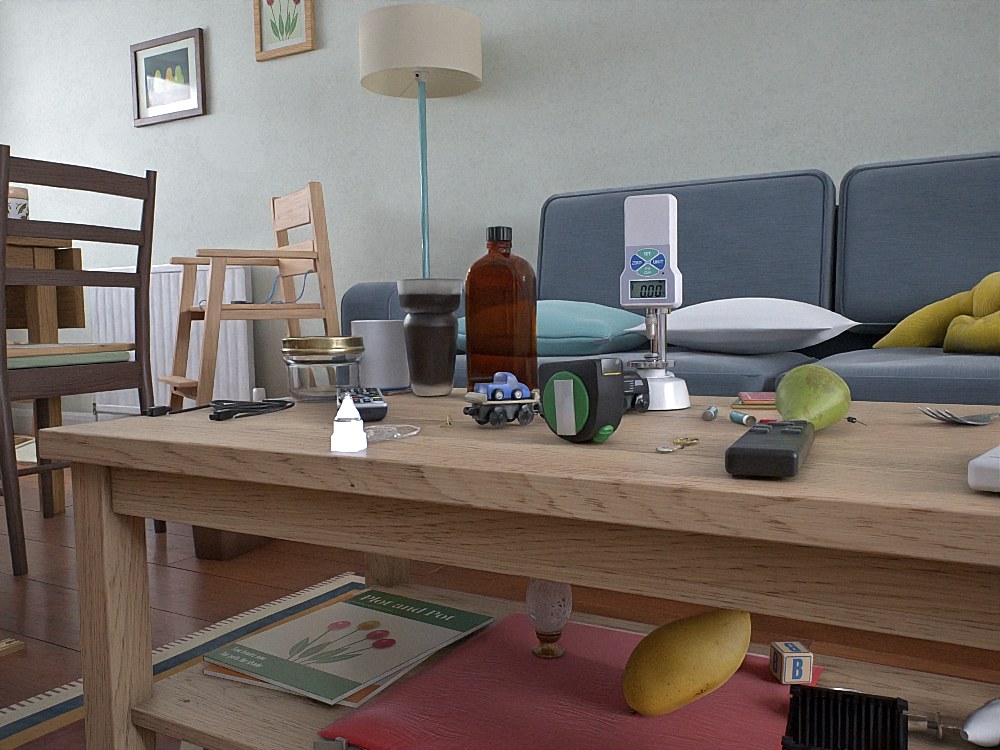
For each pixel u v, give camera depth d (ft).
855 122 7.079
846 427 2.548
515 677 3.094
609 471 1.917
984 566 1.578
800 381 2.443
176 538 6.789
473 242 8.994
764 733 2.653
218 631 4.670
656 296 3.110
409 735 2.655
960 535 1.507
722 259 6.823
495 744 2.615
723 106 7.604
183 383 8.064
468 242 9.025
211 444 2.449
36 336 7.628
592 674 3.107
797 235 6.564
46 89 12.392
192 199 11.051
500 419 2.628
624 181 8.115
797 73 7.276
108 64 11.677
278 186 10.298
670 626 2.795
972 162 6.047
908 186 6.192
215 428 2.792
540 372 2.408
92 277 6.379
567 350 5.738
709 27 7.615
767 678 3.047
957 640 1.609
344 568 5.902
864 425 2.590
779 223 6.621
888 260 6.210
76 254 7.738
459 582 5.551
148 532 6.998
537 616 3.353
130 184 6.566
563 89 8.359
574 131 8.333
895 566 1.654
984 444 2.193
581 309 6.026
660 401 3.036
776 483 1.752
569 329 5.704
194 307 8.926
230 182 10.691
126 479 2.796
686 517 1.755
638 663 2.754
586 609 5.007
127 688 2.912
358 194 9.704
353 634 3.446
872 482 1.745
